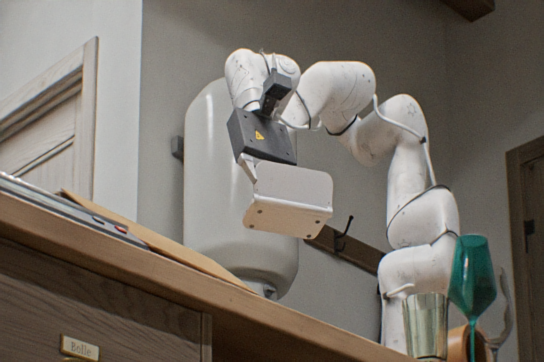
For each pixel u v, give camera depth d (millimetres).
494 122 4937
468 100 5054
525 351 4591
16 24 4487
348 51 4707
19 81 4387
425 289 2703
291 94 2651
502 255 4775
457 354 2551
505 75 4948
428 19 5163
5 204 1642
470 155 4988
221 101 3741
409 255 2723
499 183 4857
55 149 4244
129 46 3960
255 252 3607
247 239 3603
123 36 3995
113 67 3998
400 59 4948
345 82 2773
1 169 4457
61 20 4278
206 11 4177
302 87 2774
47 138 4286
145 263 1800
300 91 2774
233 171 3665
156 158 3861
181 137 3916
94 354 1728
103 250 1748
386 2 4965
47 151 4270
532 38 4891
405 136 2850
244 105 2546
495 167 4887
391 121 2843
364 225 4544
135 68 3912
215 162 3689
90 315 1739
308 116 2755
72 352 1701
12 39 4484
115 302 1777
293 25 4500
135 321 1797
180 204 3892
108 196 3869
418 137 2845
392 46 4927
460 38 5153
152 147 3859
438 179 4957
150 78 3917
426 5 5176
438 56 5156
